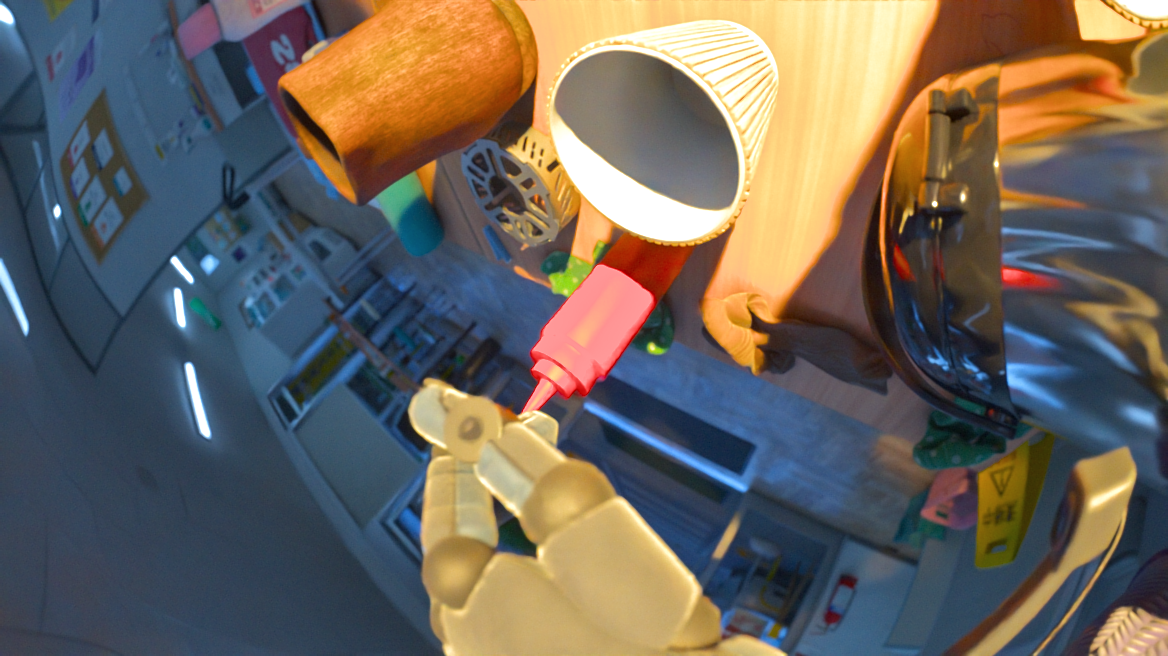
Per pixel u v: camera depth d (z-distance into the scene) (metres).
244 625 1.030
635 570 0.069
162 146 1.249
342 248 4.923
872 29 0.148
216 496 1.821
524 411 0.247
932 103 0.089
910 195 0.104
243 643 0.894
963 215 0.084
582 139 0.205
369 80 0.192
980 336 0.086
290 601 1.594
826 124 0.204
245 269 6.674
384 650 1.886
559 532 0.076
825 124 0.204
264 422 3.944
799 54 0.184
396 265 4.229
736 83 0.138
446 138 0.253
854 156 0.206
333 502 3.342
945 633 0.875
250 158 1.812
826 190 0.235
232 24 0.240
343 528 3.150
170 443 1.695
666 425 2.962
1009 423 0.093
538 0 0.247
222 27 0.233
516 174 0.424
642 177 0.224
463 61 0.225
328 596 2.013
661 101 0.238
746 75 0.148
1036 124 0.055
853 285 0.271
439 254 3.203
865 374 0.293
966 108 0.079
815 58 0.180
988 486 0.880
